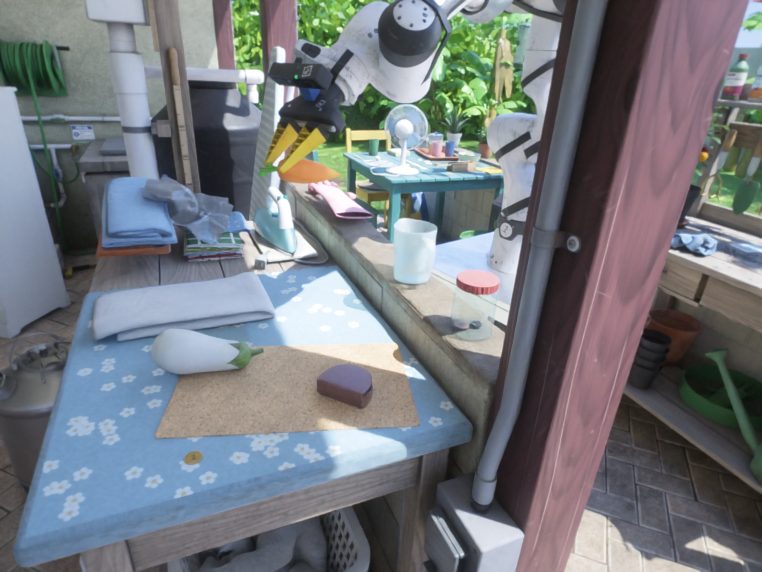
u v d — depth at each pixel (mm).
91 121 3310
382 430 728
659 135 475
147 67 2048
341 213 1378
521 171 1200
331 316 1042
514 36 9630
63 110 3226
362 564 1002
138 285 1153
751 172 1856
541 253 549
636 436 2033
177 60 1904
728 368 2115
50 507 579
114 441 681
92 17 1683
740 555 1549
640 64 434
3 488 1642
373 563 1401
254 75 2211
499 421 660
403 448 708
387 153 3638
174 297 1052
